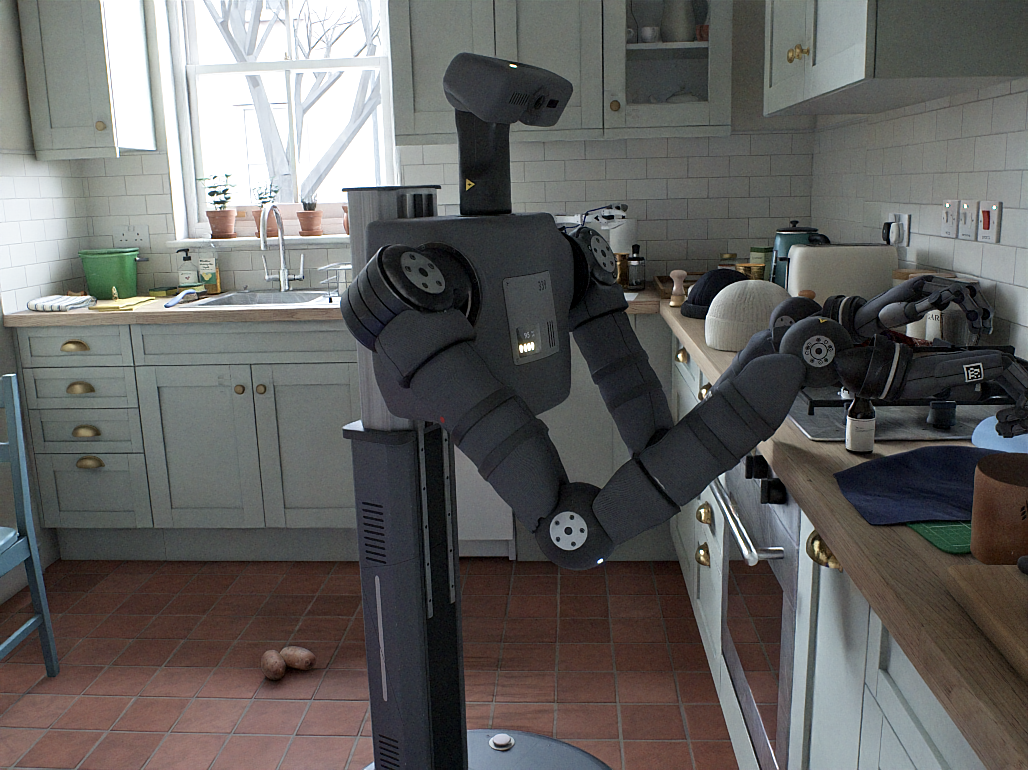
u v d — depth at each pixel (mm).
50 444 3084
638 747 2075
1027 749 553
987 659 660
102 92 3063
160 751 2100
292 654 2439
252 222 3572
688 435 928
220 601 2892
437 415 1011
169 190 3446
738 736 1748
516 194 3372
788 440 1247
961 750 745
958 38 1679
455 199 3389
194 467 3077
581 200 3362
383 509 1331
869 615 964
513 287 1181
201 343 2982
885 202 2527
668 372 2900
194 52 3517
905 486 1021
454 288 1067
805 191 3306
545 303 1243
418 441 1328
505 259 1173
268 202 3471
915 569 820
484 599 2860
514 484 968
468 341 1020
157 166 3429
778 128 3272
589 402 2945
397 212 1252
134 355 2997
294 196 3566
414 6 2951
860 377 885
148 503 3108
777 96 2426
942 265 2142
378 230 1152
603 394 1392
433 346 988
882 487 1021
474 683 2370
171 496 3106
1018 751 552
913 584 790
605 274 1385
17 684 2408
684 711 2214
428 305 1005
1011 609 694
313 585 2996
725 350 1926
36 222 3144
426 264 1042
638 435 1352
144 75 3316
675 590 2883
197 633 2679
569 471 2999
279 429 3029
